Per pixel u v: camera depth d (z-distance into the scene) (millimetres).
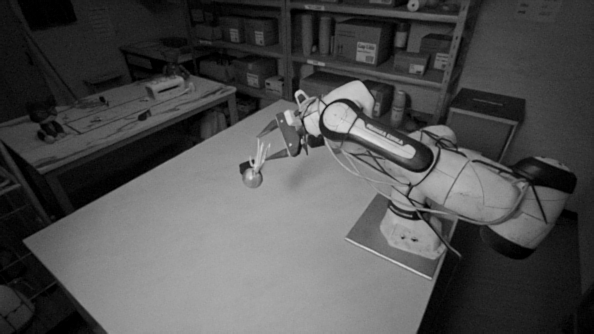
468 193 584
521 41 1955
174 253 1048
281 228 1137
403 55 2038
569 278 1844
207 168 1462
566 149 2080
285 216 1189
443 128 923
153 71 3760
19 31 2571
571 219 2247
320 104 795
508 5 1910
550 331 1589
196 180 1385
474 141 2064
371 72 2134
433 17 1766
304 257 1027
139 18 3766
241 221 1169
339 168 1448
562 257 1971
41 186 2652
